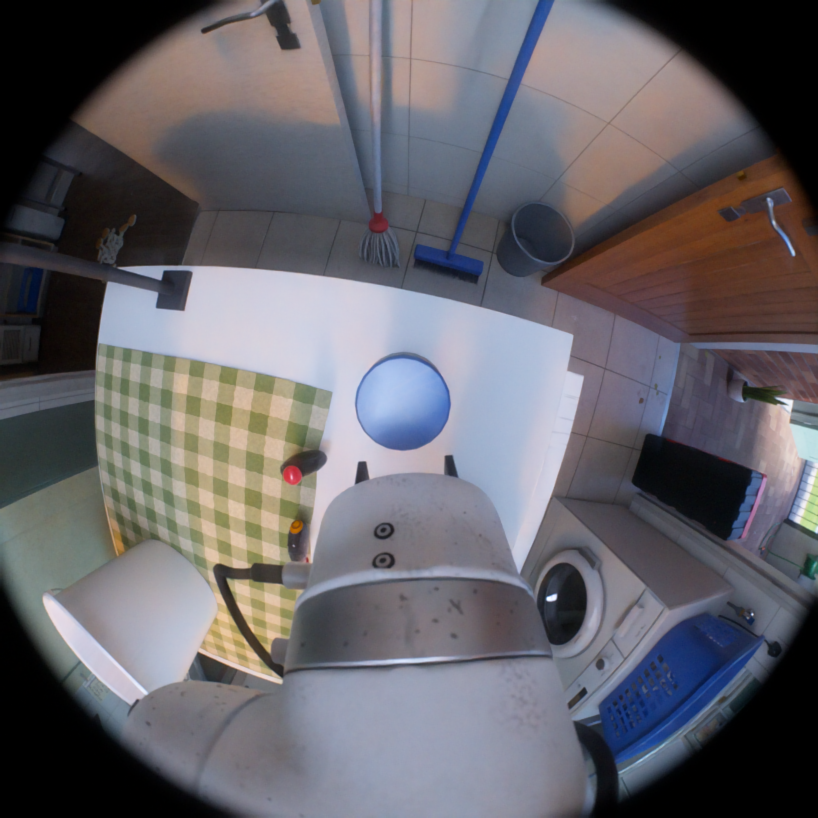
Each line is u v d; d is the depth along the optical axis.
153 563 0.334
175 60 0.180
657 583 0.611
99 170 0.930
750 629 0.364
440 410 0.156
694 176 0.399
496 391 0.372
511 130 0.577
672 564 0.721
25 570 0.173
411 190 1.062
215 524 0.390
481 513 0.100
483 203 1.035
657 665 0.438
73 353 1.143
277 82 0.339
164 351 0.353
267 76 0.315
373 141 0.554
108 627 0.176
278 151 0.626
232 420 0.367
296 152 0.633
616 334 1.214
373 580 0.061
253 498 0.384
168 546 0.392
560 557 1.018
